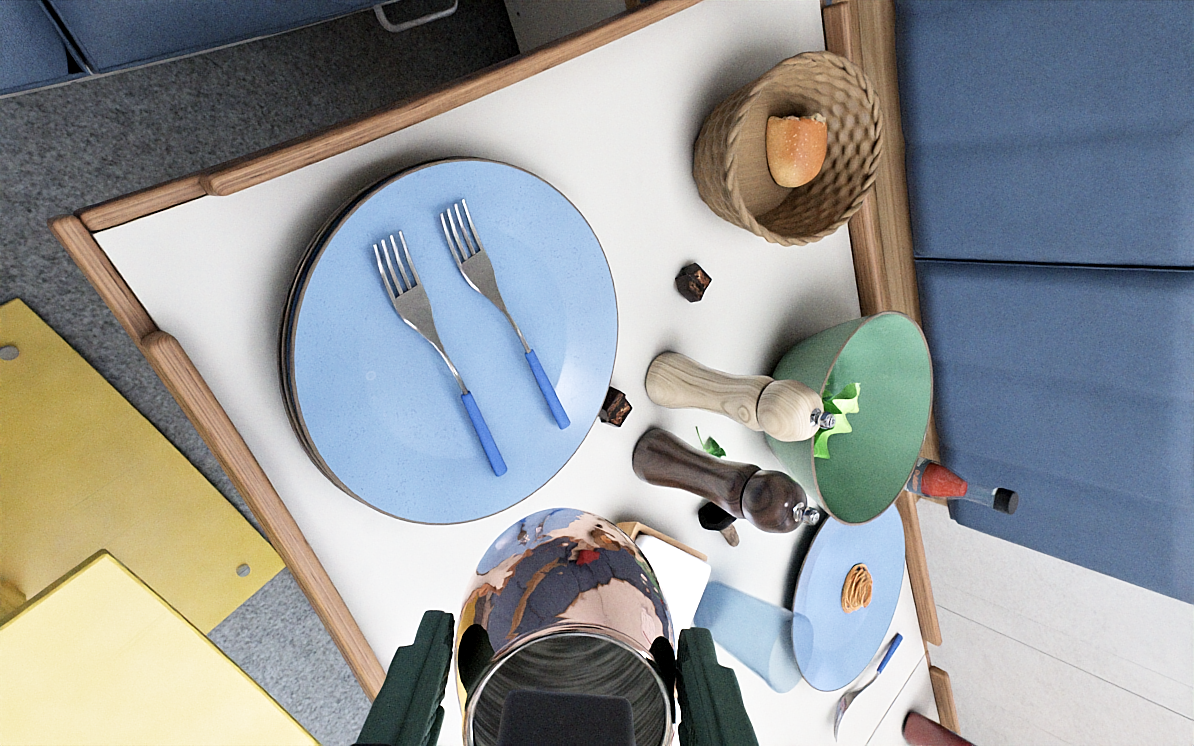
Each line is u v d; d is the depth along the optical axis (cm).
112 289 41.6
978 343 148.5
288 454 49.0
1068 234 126.8
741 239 76.1
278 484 48.9
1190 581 145.2
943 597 205.5
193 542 115.7
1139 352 129.5
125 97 103.3
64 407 103.1
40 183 99.3
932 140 134.6
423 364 51.1
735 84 71.6
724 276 75.3
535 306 56.6
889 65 140.1
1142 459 138.5
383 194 46.2
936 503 189.1
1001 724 216.4
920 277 150.8
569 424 58.4
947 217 139.0
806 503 60.2
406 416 50.9
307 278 44.0
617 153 63.3
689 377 66.7
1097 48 112.9
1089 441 143.4
